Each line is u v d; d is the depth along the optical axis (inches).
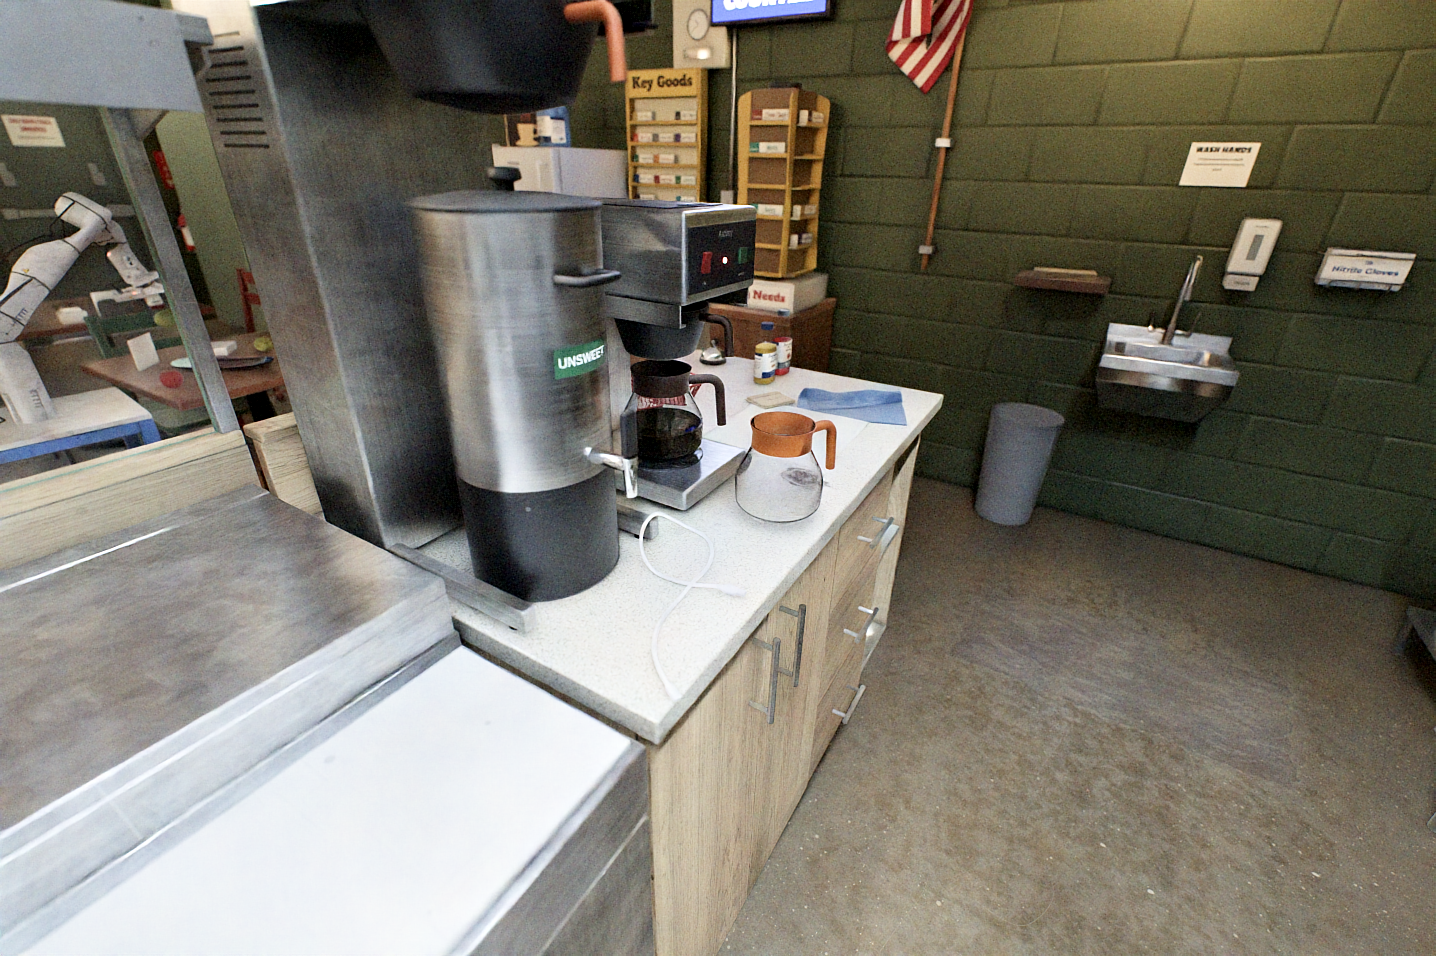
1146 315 100.74
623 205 37.33
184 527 33.66
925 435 127.14
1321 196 85.67
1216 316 96.23
